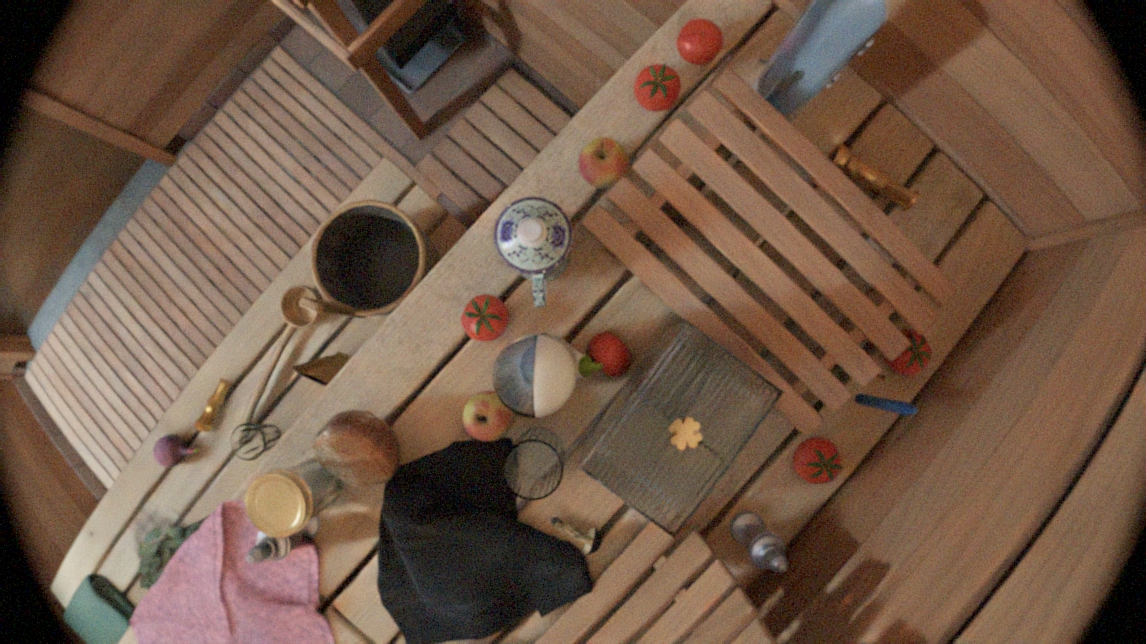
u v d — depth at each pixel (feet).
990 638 0.999
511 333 2.150
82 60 3.643
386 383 2.145
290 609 2.022
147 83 4.406
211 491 3.661
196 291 5.264
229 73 5.157
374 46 3.634
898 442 2.048
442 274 2.160
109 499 3.661
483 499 2.117
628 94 2.183
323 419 2.141
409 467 2.091
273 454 2.136
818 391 1.996
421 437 2.136
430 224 3.725
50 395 5.232
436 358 2.148
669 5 2.783
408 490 2.015
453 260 2.161
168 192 5.305
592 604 1.984
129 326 5.255
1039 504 1.150
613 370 1.976
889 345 1.915
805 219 1.908
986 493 1.322
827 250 2.155
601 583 2.022
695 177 2.169
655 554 1.945
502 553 2.041
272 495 1.771
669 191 1.982
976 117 1.901
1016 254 2.151
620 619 1.846
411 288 3.151
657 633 1.671
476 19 5.074
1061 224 1.953
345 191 5.291
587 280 2.156
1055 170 1.782
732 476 2.124
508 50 5.148
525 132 5.233
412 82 5.352
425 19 4.461
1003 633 0.979
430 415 2.139
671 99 2.066
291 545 1.895
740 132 1.904
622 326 2.148
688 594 1.701
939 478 1.699
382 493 2.129
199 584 2.085
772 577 2.080
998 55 1.609
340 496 2.129
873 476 2.024
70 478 4.882
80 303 5.268
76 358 5.246
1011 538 1.152
